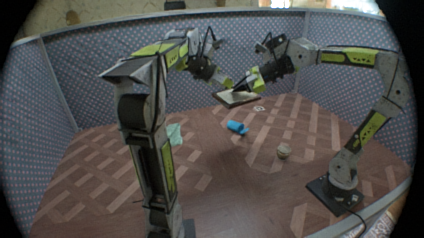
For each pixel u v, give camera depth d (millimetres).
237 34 1001
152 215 400
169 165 351
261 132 914
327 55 422
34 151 643
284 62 530
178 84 1062
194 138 905
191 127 993
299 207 557
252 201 590
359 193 554
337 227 488
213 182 667
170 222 388
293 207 559
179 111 1154
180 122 1045
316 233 483
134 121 280
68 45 807
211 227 526
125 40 872
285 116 1031
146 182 393
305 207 554
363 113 839
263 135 892
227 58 1058
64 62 839
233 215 554
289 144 822
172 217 392
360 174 639
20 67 607
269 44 539
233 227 521
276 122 984
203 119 1058
